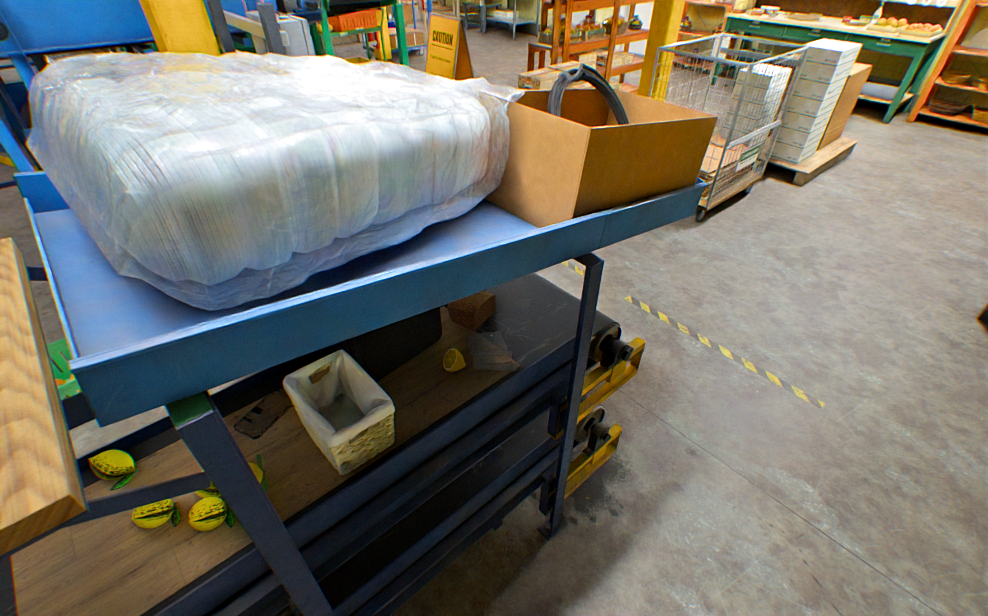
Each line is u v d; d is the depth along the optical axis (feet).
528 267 3.027
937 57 18.226
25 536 1.597
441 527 4.364
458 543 4.730
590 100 4.365
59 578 2.918
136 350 1.642
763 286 10.000
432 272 2.474
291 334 2.076
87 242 2.598
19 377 2.034
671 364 8.197
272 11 5.060
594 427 5.701
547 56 26.844
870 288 9.992
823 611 5.271
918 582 5.516
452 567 5.581
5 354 2.139
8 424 1.846
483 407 3.837
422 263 2.391
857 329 8.969
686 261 10.705
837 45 12.606
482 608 5.252
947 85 17.394
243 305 2.297
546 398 4.493
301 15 8.151
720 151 12.574
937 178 14.424
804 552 5.765
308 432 3.716
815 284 10.079
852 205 12.957
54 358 7.485
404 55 9.745
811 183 14.032
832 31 18.376
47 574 2.935
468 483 4.897
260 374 4.149
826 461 6.749
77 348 1.893
